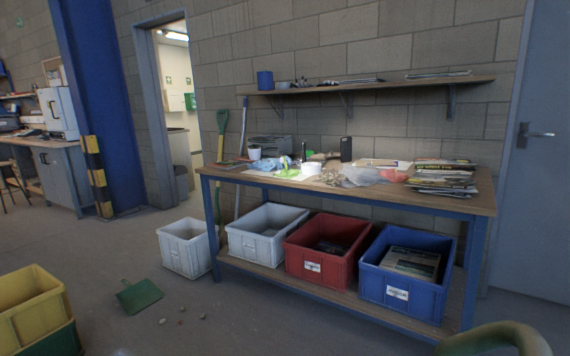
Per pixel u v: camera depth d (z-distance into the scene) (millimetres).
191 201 3752
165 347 1500
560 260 1624
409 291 1308
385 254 1833
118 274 2176
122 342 1544
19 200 4112
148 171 3441
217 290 1940
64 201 3410
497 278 1822
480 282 1730
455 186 1123
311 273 1618
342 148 1763
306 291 1589
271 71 2160
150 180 3466
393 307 1387
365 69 1786
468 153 1598
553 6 1393
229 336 1553
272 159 1640
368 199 1248
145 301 1850
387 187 1273
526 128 1558
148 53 3093
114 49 3169
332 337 1517
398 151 1801
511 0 1349
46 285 1510
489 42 1430
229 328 1608
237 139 2522
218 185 2533
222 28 2310
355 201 1284
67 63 2832
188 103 6835
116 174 3344
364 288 1458
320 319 1645
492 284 1846
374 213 1992
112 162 3292
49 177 3486
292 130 2189
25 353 1266
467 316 1137
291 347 1467
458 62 1519
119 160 3356
